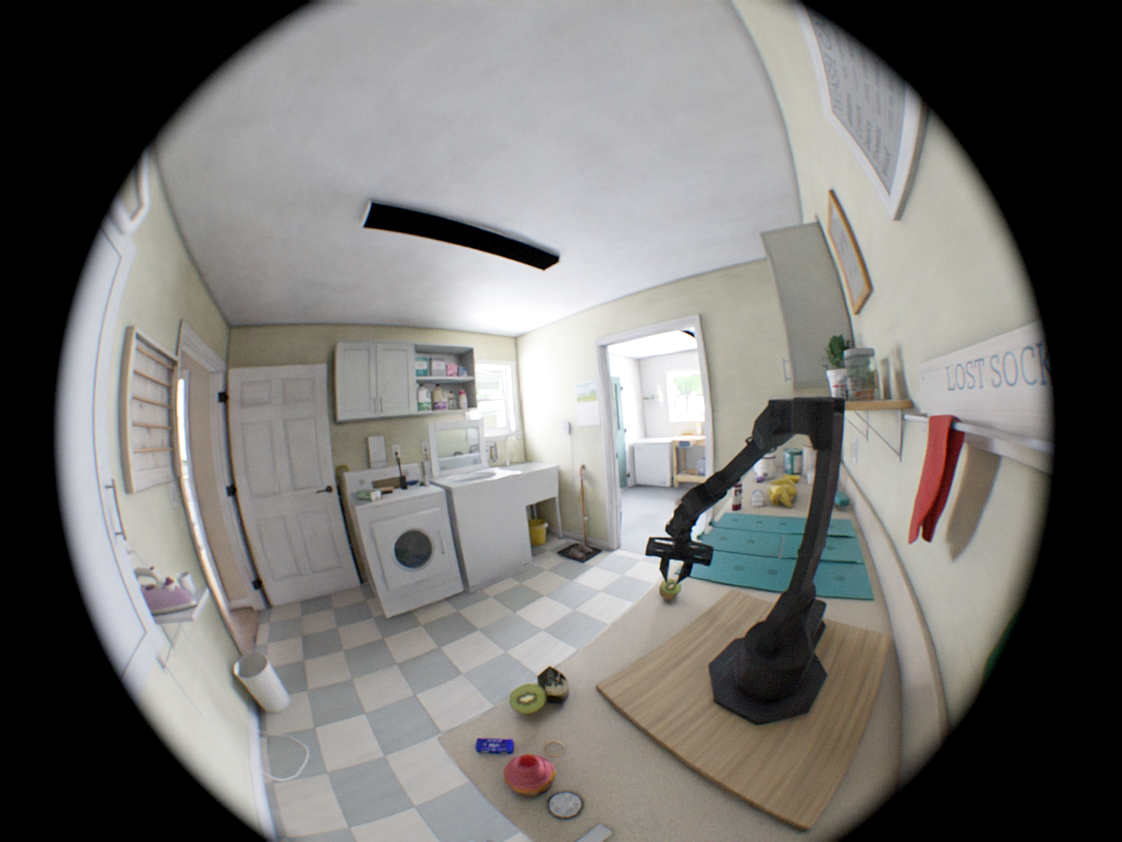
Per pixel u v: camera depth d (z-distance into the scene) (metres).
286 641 1.147
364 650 1.310
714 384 2.010
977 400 0.094
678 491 4.645
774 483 1.149
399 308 2.171
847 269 0.565
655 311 2.276
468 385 2.990
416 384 2.711
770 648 0.268
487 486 2.376
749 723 0.216
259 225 0.676
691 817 0.105
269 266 0.998
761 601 0.492
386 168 0.724
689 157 0.786
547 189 1.056
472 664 1.334
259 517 1.523
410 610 1.854
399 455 2.584
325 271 1.302
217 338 1.143
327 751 0.500
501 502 2.470
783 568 0.598
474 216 1.200
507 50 0.323
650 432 5.711
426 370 2.613
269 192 0.539
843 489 1.013
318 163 0.545
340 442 2.187
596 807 0.150
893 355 0.390
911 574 0.241
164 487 0.494
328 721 0.678
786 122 0.415
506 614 1.869
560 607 1.932
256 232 0.704
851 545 0.563
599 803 0.155
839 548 0.578
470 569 2.220
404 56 0.260
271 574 1.519
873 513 0.542
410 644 1.457
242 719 0.349
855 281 0.526
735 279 1.750
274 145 0.347
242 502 1.424
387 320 2.368
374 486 2.056
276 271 1.075
